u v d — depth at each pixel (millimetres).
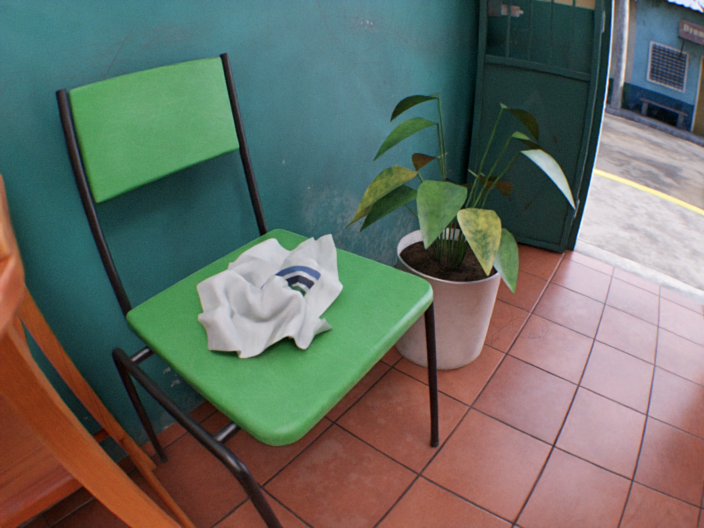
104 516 674
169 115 606
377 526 730
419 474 839
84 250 622
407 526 728
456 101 1543
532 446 881
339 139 1080
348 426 960
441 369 1118
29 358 204
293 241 767
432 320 741
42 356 596
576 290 1447
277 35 782
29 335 564
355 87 1049
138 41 551
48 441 205
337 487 813
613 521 663
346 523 736
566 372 1087
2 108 404
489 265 836
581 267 1593
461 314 1009
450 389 1058
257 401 446
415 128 881
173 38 602
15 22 354
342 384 477
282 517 743
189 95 628
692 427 835
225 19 667
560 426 924
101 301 683
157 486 605
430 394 827
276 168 942
